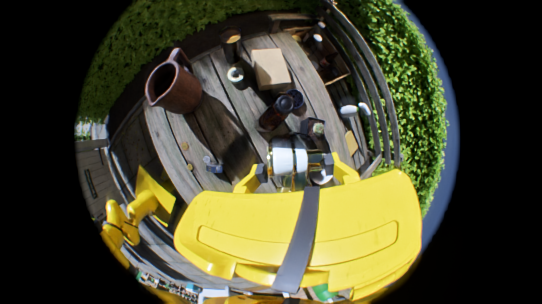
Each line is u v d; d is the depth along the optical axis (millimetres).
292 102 185
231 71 345
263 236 58
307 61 411
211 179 370
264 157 399
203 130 359
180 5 361
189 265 1004
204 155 363
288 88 401
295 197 76
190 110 301
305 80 412
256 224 66
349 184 67
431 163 338
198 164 360
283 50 391
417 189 534
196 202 95
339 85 777
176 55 179
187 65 256
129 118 810
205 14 707
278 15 485
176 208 996
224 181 378
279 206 73
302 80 410
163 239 926
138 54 512
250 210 77
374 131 693
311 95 419
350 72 613
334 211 56
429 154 350
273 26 567
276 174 115
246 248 54
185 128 346
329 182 455
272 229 60
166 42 731
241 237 61
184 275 953
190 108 288
